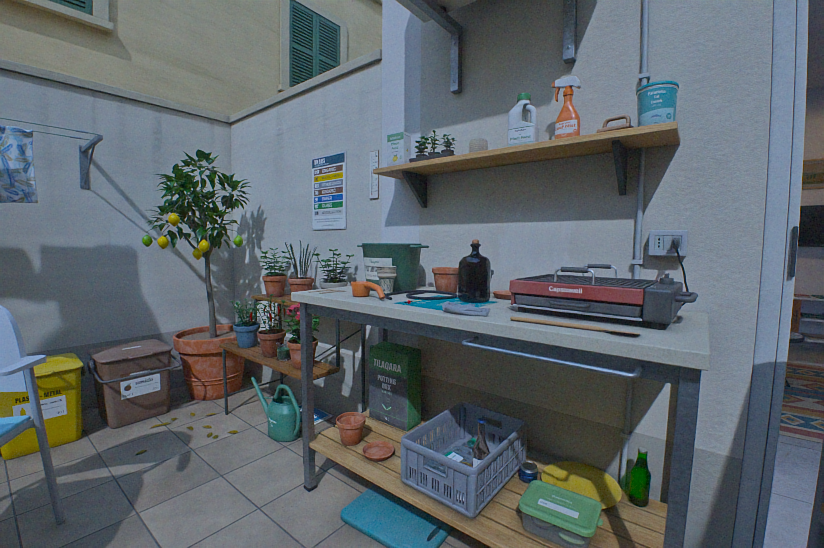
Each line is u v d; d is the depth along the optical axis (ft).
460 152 5.303
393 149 5.525
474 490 3.585
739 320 3.489
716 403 3.633
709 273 3.619
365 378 6.799
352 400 7.060
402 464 4.159
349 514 4.556
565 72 4.352
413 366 5.427
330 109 6.985
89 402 7.427
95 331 7.465
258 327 7.212
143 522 4.408
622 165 3.791
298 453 6.064
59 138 6.838
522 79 4.680
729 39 3.396
